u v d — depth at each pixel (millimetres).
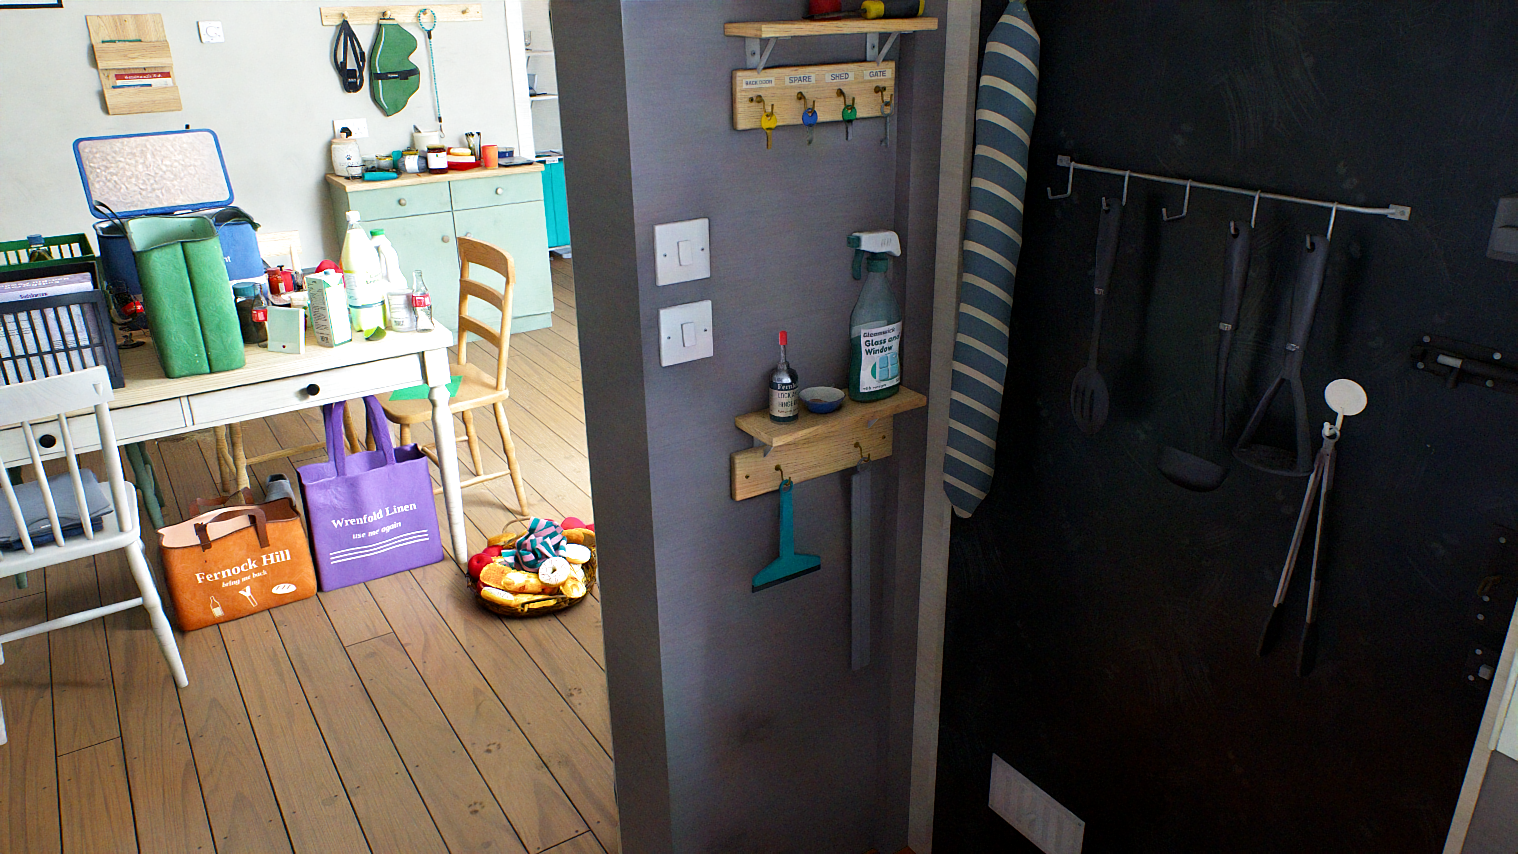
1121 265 1457
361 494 3126
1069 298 1547
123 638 2975
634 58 1391
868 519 1836
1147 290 1431
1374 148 1145
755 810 1974
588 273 1635
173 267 2620
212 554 2958
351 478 3100
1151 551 1524
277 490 3697
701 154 1488
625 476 1690
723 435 1662
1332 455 1244
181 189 3313
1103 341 1513
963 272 1589
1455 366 1113
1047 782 1825
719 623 1780
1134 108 1385
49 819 2324
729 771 1904
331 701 2694
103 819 2321
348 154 5002
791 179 1582
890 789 2120
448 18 5195
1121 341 1486
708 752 1861
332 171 5141
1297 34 1188
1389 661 1260
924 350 1793
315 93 4995
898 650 2000
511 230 5310
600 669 2802
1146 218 1407
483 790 2385
